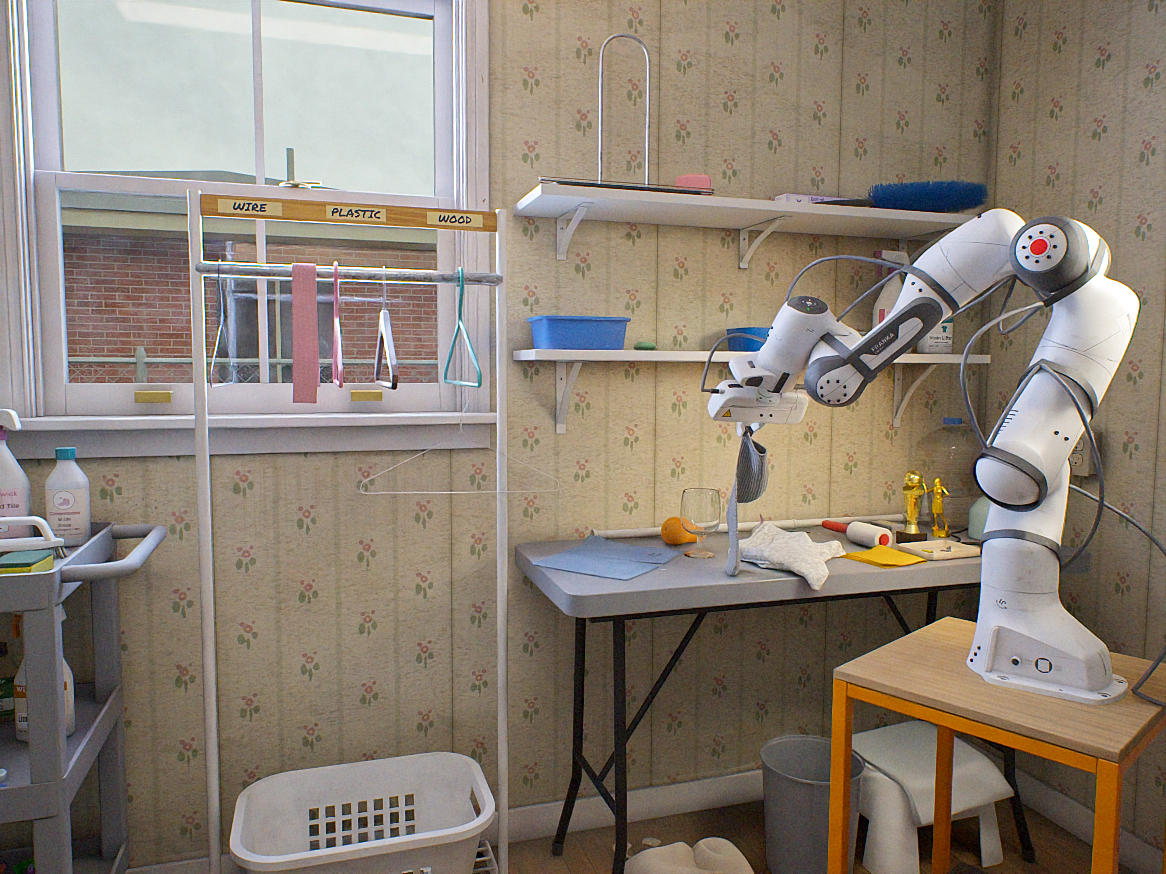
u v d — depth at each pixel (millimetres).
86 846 1764
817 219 2013
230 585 1855
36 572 1385
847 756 1363
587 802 2147
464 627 2024
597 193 1772
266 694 1897
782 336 1525
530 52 1965
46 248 1734
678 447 2160
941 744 1652
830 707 2365
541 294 2018
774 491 2256
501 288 1705
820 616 2332
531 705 2092
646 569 1751
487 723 2061
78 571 1349
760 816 2224
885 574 1768
